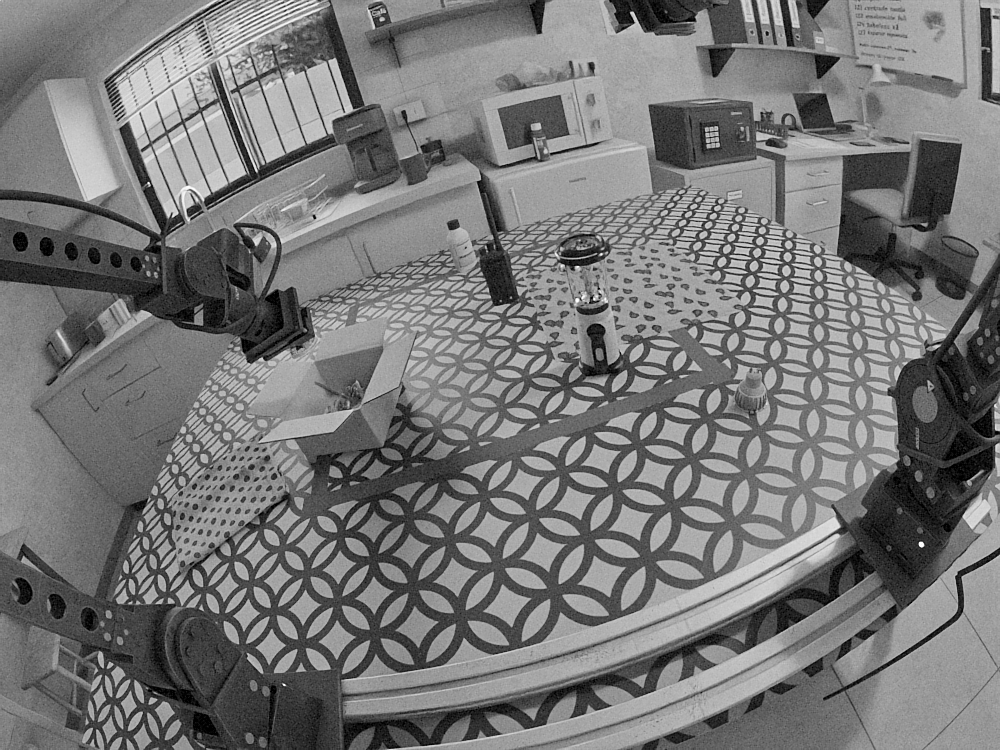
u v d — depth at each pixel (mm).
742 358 612
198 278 355
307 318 538
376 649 398
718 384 584
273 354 536
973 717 375
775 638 279
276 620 441
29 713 301
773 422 504
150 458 1547
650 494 479
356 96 1526
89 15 711
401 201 1244
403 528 525
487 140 1390
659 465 507
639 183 1371
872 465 404
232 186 1591
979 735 331
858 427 451
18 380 1105
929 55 1041
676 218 1091
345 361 742
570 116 1320
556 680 309
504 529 492
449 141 1688
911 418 252
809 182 1460
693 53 1606
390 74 1454
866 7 1224
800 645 270
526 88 1365
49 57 731
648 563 414
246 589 485
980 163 1090
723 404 553
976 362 185
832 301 660
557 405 636
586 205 1384
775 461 460
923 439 238
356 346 736
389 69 1439
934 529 227
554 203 1358
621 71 1631
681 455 509
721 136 1358
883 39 1269
